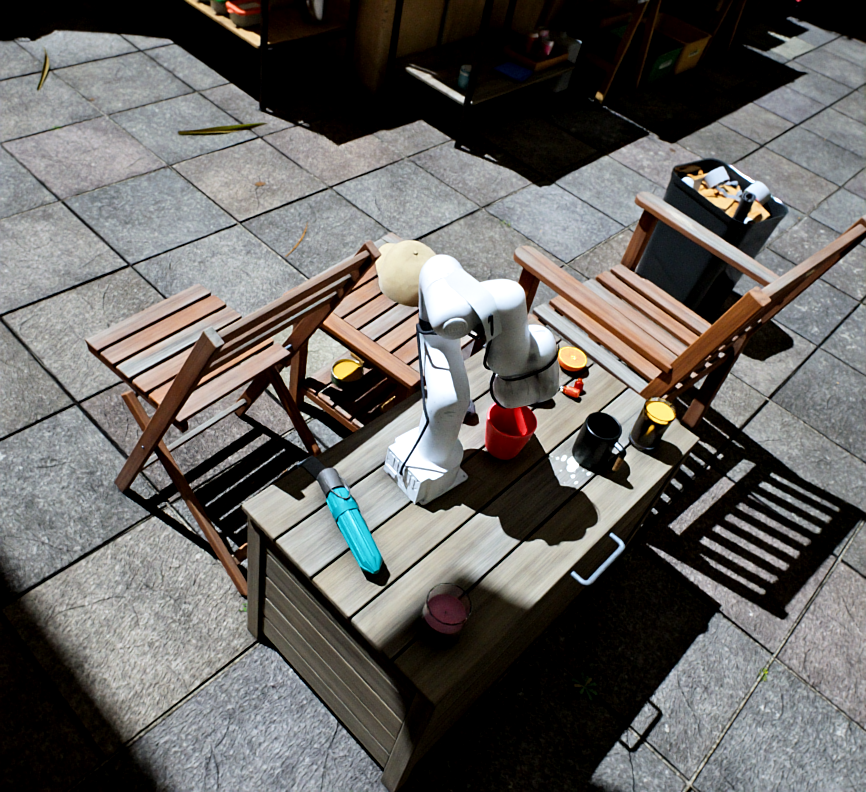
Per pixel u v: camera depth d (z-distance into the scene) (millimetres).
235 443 2265
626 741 1854
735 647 2077
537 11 4452
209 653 1833
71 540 1972
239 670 1817
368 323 2070
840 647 2131
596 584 2140
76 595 1876
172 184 3090
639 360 2184
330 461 1597
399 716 1462
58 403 2262
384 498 1556
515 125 3912
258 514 1482
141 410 1785
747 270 2177
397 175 3408
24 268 2623
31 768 1609
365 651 1433
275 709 1770
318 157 3402
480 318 1267
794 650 2100
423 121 3782
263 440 2290
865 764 1913
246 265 2825
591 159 3800
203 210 3007
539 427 1760
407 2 3650
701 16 5360
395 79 3883
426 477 1513
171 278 2711
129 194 2999
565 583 1656
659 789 1790
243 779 1660
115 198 2967
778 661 2072
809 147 4310
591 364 1941
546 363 1362
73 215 2857
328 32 3899
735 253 2216
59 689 1723
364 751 1740
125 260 2747
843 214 3842
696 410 2524
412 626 1377
